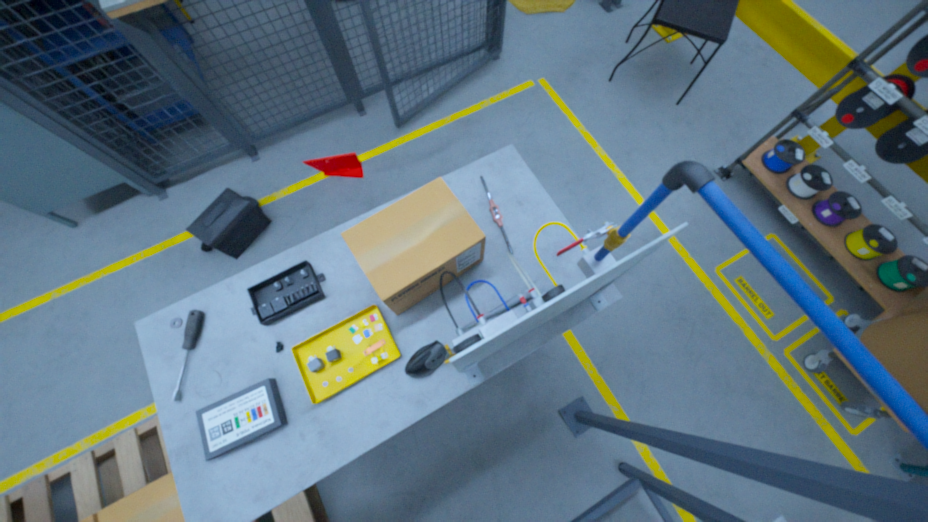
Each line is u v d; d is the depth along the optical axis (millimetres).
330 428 825
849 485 447
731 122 2212
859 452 1593
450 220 827
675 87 2302
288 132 2143
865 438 1613
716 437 1606
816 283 1861
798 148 1839
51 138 1517
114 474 1513
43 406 1613
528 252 980
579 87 2292
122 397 1631
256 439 815
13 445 1559
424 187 856
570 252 982
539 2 2538
